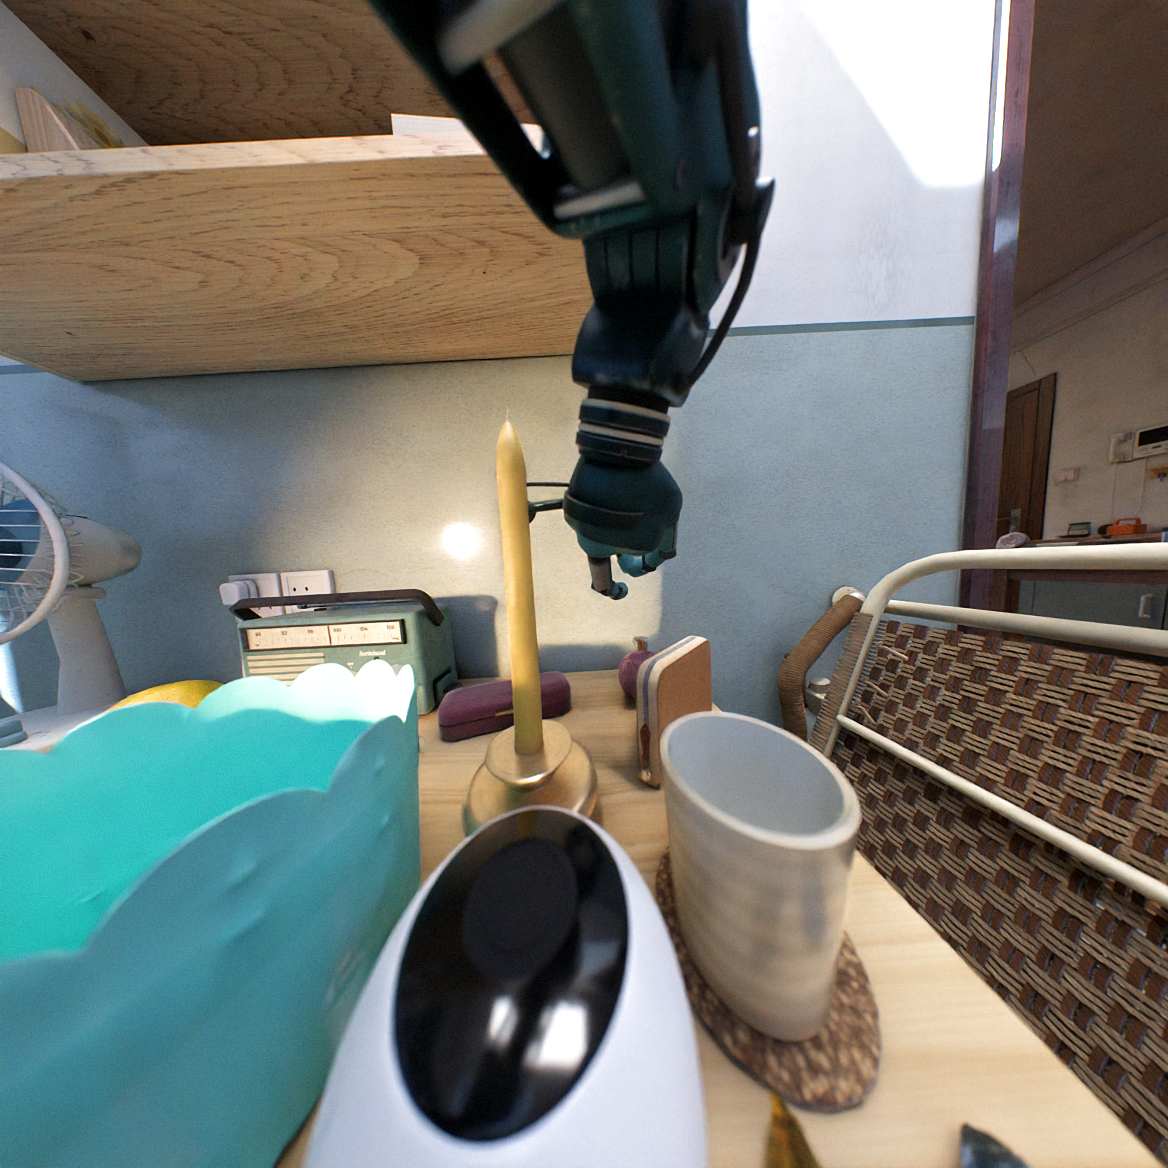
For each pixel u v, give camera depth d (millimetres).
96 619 364
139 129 356
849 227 405
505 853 84
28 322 315
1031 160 1269
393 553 440
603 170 83
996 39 380
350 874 101
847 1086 86
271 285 292
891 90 390
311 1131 87
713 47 66
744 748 148
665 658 223
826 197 401
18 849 117
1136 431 1657
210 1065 70
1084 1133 80
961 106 393
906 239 408
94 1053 56
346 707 201
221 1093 72
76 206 223
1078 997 183
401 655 329
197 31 295
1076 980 186
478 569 445
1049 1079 88
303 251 263
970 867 239
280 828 81
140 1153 62
